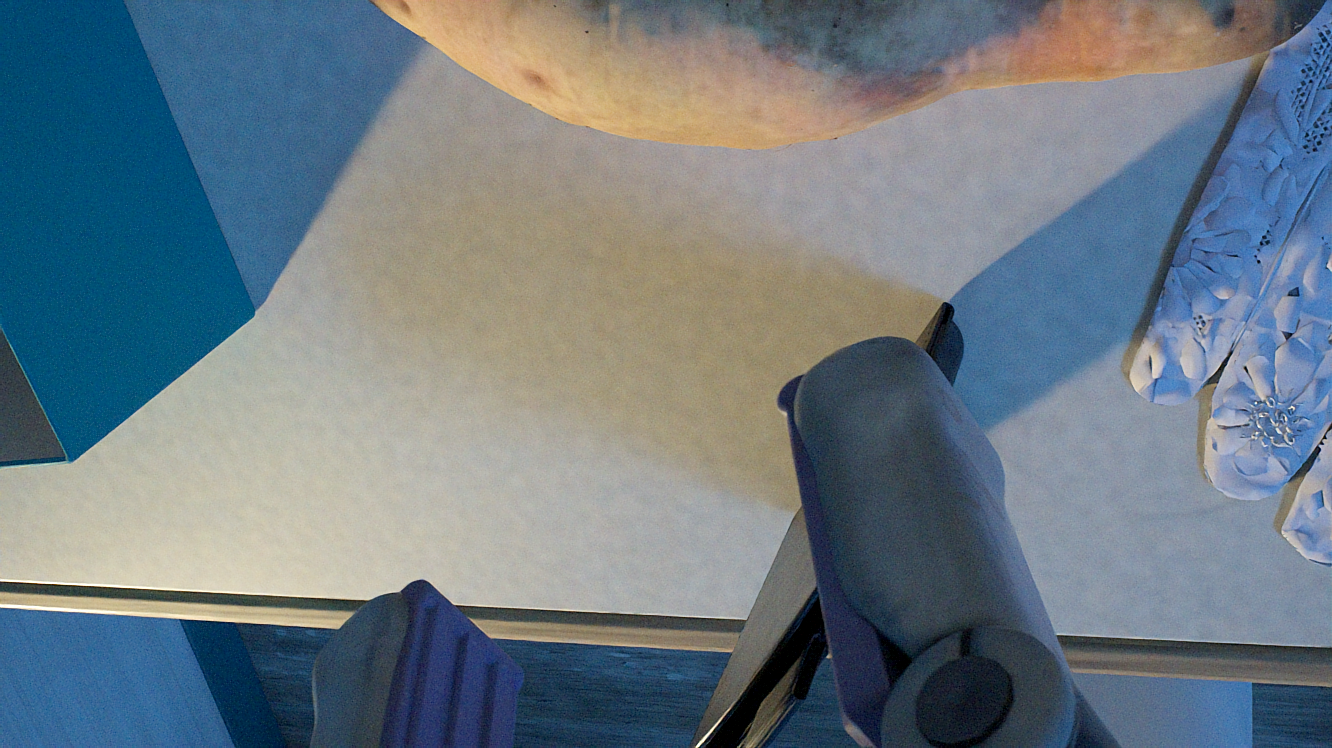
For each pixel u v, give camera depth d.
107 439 0.428
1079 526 0.332
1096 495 0.326
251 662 1.928
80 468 0.439
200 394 0.406
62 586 0.473
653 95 0.252
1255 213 0.281
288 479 0.411
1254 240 0.283
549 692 1.765
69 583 0.470
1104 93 0.282
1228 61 0.255
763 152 0.312
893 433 0.107
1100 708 0.720
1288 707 1.422
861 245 0.315
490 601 0.408
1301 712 1.420
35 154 0.320
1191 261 0.290
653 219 0.330
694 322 0.339
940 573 0.094
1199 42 0.247
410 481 0.395
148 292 0.348
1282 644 0.330
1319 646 0.327
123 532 0.447
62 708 1.632
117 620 1.714
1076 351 0.311
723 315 0.336
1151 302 0.300
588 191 0.332
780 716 0.247
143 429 0.421
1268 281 0.286
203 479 0.423
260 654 1.916
